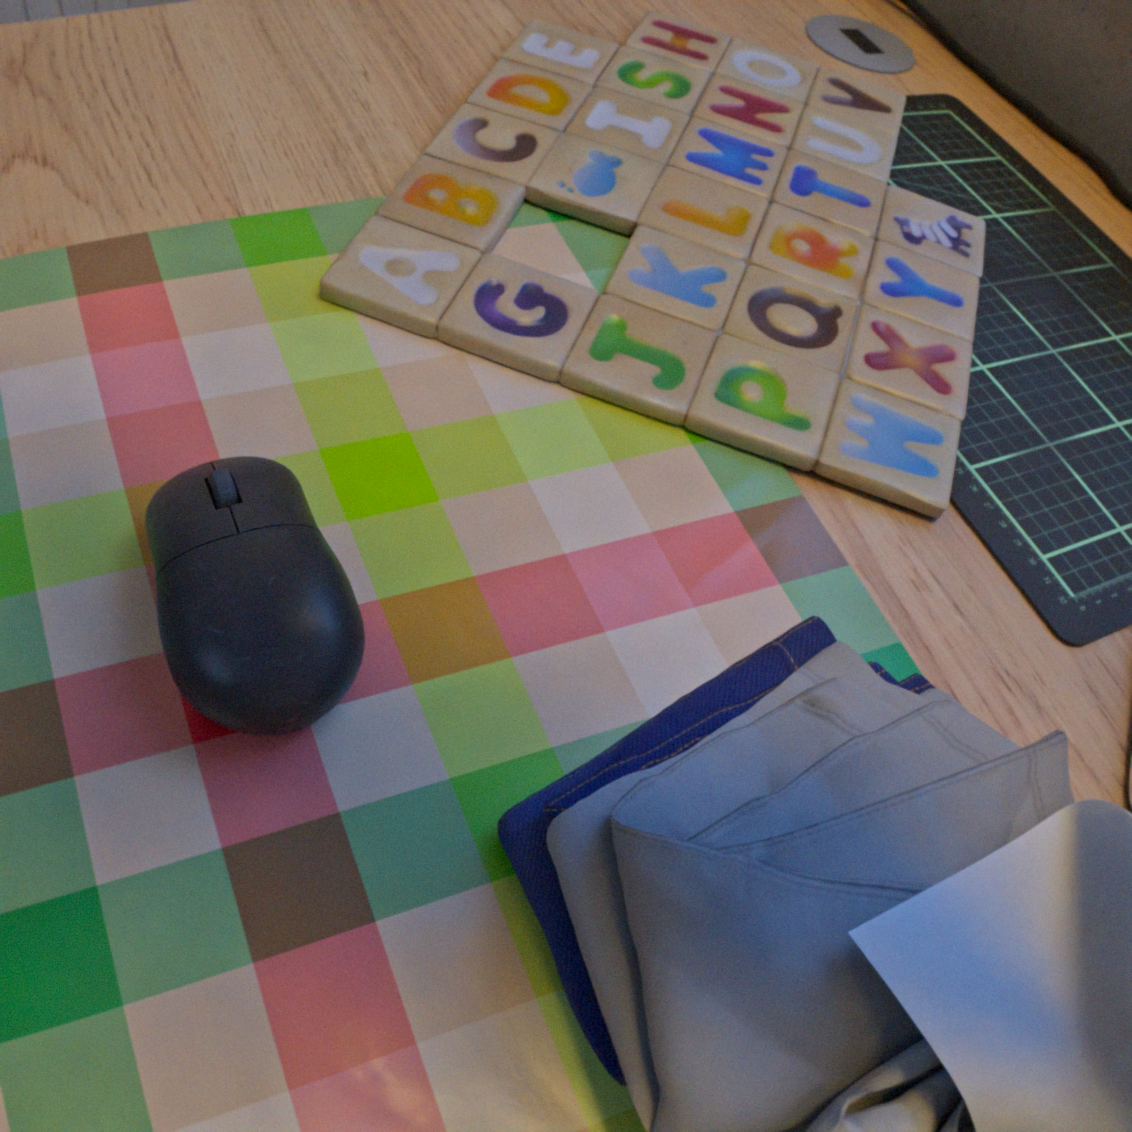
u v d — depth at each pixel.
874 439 0.421
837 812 0.296
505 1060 0.284
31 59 0.518
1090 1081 0.245
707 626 0.370
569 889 0.269
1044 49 0.632
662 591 0.376
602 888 0.267
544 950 0.302
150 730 0.323
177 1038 0.277
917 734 0.312
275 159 0.487
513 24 0.585
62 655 0.333
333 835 0.312
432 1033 0.286
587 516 0.391
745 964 0.253
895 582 0.393
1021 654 0.382
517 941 0.302
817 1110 0.261
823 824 0.284
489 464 0.399
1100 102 0.607
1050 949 0.274
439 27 0.573
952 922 0.268
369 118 0.514
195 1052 0.276
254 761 0.322
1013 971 0.263
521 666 0.352
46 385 0.393
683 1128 0.244
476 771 0.329
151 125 0.493
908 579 0.395
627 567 0.380
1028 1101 0.237
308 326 0.427
